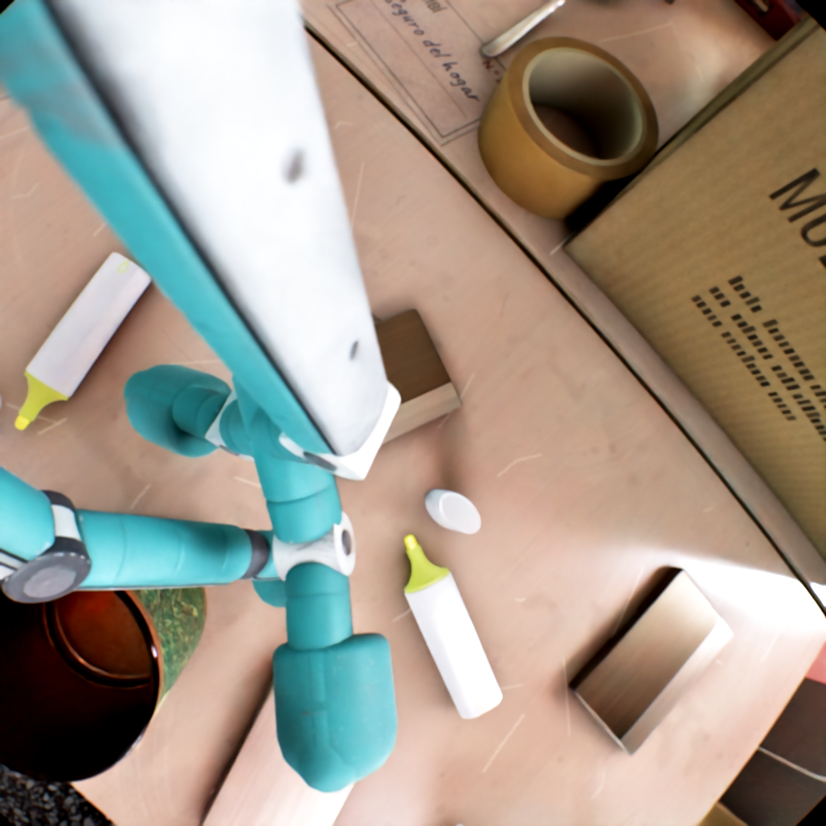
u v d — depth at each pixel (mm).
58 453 236
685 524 300
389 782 247
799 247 192
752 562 308
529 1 333
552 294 302
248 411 89
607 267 289
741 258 218
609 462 295
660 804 275
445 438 276
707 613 286
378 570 260
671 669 276
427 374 269
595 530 288
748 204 196
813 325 212
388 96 297
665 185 220
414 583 251
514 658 269
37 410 228
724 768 287
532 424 288
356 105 292
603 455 295
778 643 305
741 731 292
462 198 298
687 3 373
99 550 81
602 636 280
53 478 234
